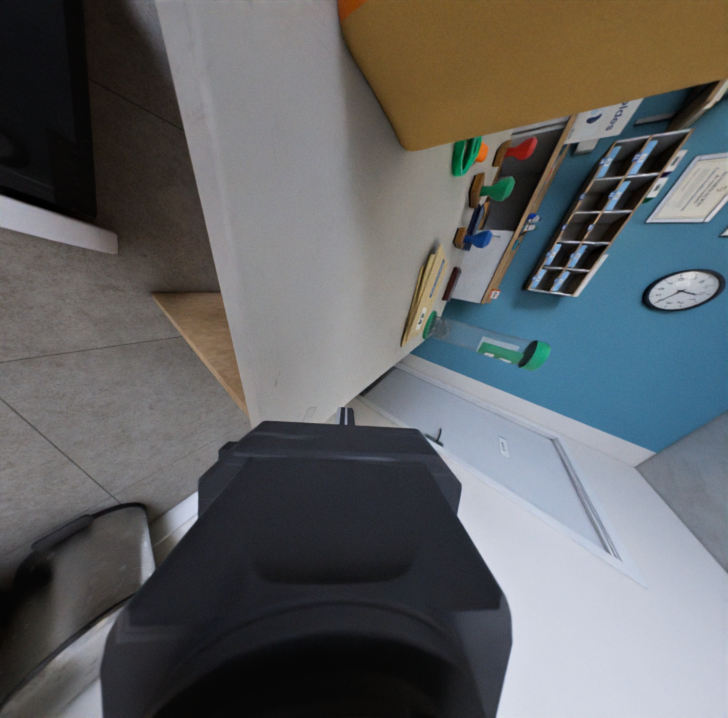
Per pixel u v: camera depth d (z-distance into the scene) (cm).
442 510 5.2
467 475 119.5
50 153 25.4
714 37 5.9
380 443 7.9
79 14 24.8
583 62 7.0
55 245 37.5
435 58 7.7
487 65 7.6
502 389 193.0
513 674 58.6
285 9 6.0
